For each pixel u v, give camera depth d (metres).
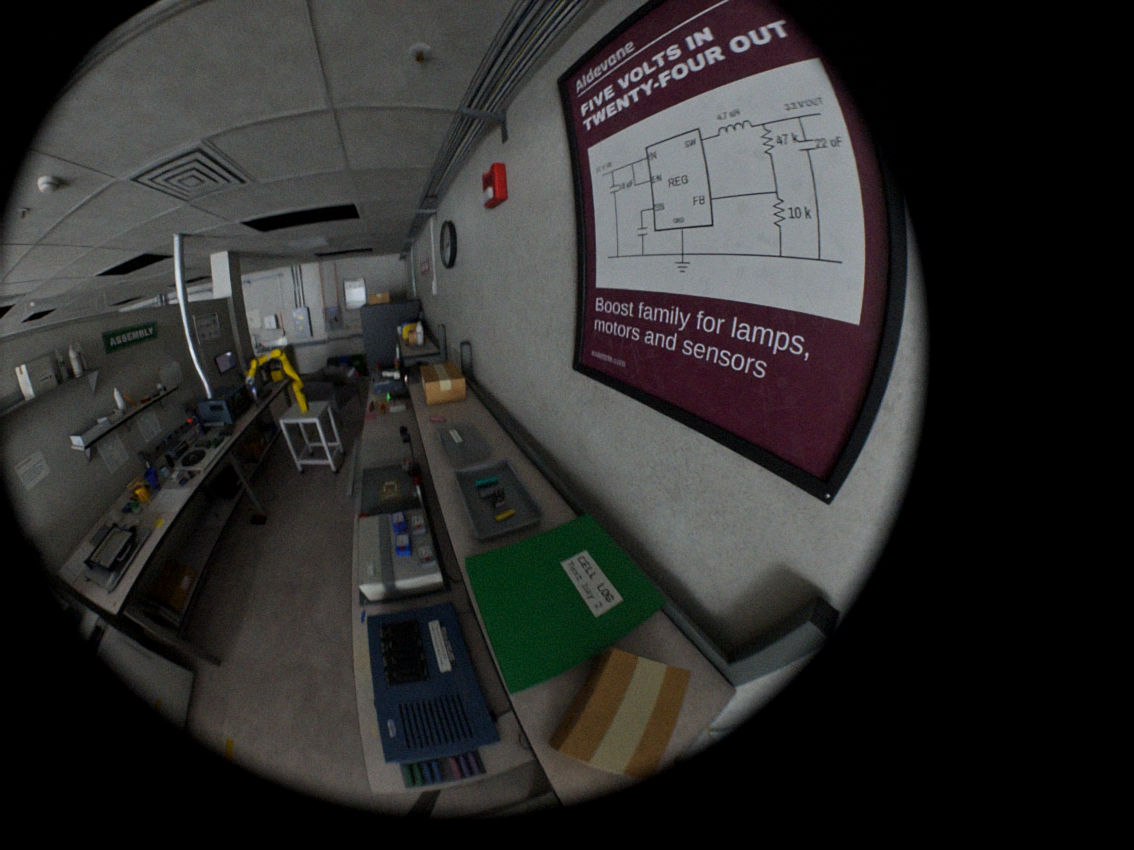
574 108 0.350
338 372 3.724
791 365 0.124
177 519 0.666
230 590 0.848
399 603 0.584
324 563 1.316
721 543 0.175
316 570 1.242
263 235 2.100
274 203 1.417
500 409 1.021
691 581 0.198
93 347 0.575
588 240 0.437
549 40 0.309
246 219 1.525
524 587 0.290
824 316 0.081
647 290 0.328
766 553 0.102
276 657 0.537
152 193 0.602
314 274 4.930
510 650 0.188
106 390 0.662
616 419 0.425
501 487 0.556
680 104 0.163
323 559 1.348
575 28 0.233
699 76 0.113
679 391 0.286
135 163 0.350
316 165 1.068
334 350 5.478
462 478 0.620
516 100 0.525
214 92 0.319
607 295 0.417
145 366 1.073
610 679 0.102
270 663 0.483
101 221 0.459
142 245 1.055
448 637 0.420
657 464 0.324
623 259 0.364
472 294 1.197
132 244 0.936
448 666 0.332
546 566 0.322
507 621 0.235
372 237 3.296
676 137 0.196
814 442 0.086
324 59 0.388
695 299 0.248
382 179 1.440
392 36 0.359
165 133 0.339
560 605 0.246
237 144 0.640
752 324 0.171
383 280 5.419
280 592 0.989
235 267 2.445
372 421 1.866
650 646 0.143
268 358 2.124
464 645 0.395
